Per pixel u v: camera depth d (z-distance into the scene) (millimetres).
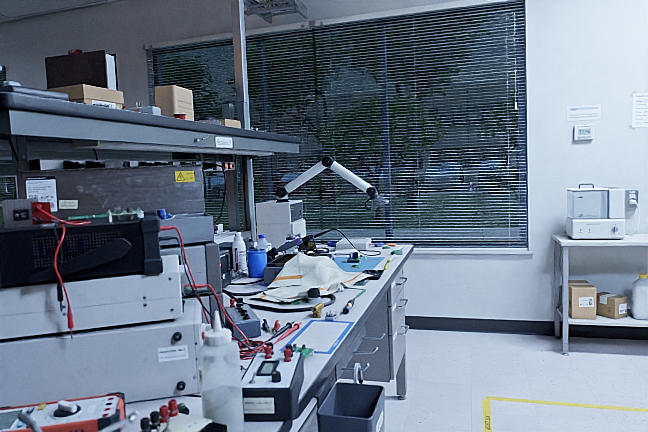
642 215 3237
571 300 3128
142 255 895
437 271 3659
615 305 3060
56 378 865
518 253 3462
